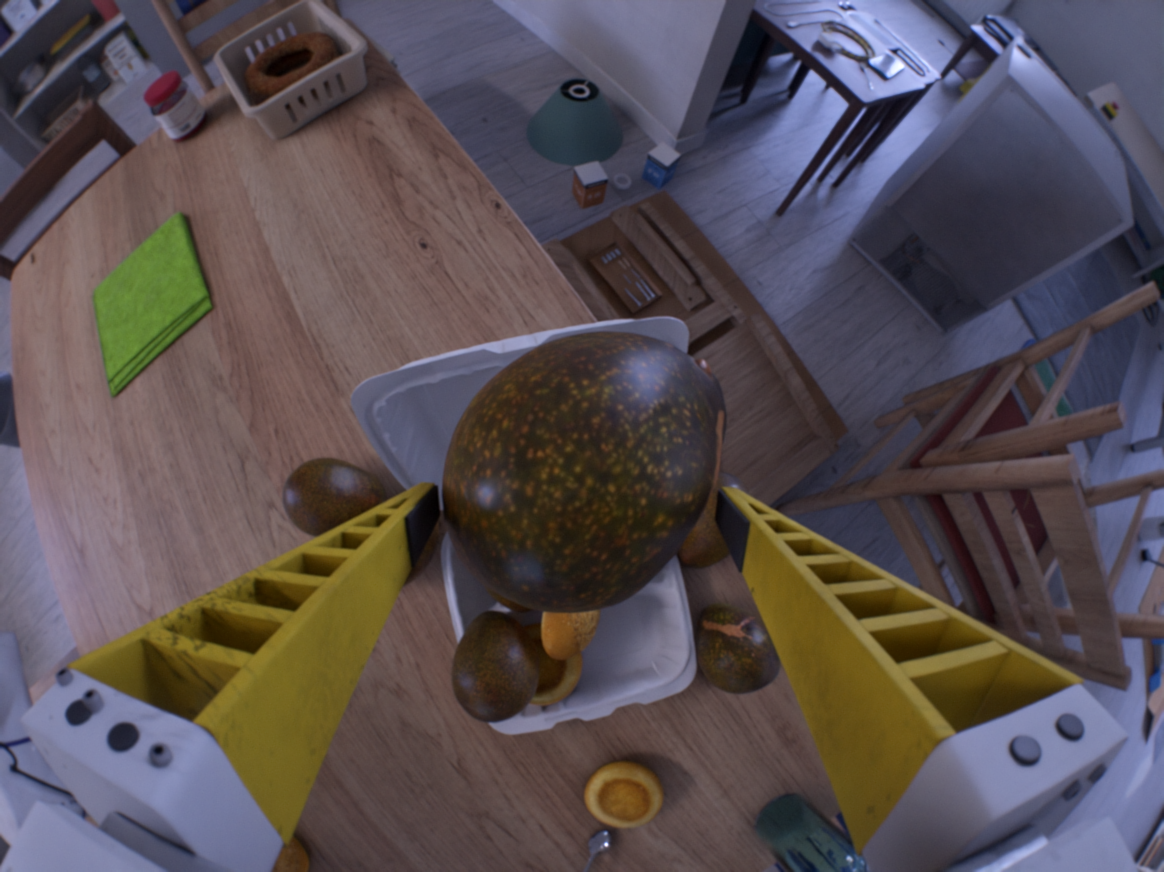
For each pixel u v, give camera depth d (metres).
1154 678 1.218
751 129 1.515
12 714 0.310
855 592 0.072
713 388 0.142
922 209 1.117
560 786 0.420
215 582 0.426
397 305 0.498
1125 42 0.960
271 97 0.500
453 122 1.418
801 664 0.075
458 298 0.504
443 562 0.423
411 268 0.507
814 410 1.230
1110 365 1.543
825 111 1.587
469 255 0.515
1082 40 1.265
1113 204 0.606
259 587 0.072
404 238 0.513
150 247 0.478
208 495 0.442
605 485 0.104
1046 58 1.481
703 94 1.202
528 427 0.107
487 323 0.501
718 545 0.411
